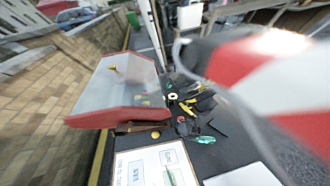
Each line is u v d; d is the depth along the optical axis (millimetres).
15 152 549
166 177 294
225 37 92
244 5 1016
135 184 295
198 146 342
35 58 767
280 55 57
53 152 703
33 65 759
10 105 587
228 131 340
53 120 766
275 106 63
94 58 1538
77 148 866
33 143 625
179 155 328
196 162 312
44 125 705
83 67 1252
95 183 789
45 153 662
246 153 307
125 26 4811
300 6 1198
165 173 301
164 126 397
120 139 405
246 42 76
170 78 267
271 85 59
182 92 266
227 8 1015
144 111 184
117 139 407
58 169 699
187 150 339
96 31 1883
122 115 184
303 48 58
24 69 701
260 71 61
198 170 298
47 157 665
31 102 679
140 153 351
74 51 1138
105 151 959
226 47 76
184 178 286
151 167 317
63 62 1009
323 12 1359
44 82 792
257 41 74
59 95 868
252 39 78
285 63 51
